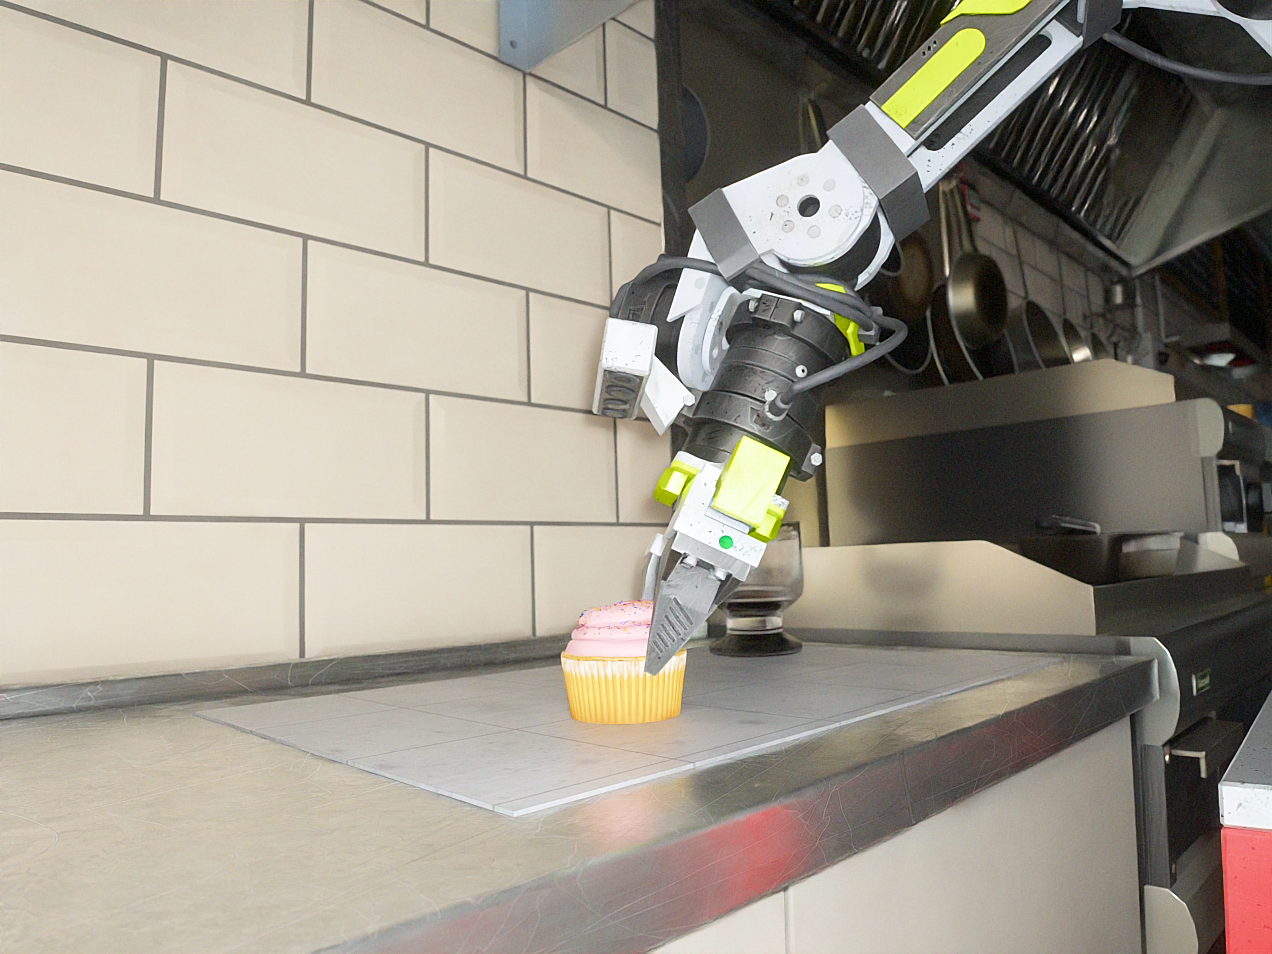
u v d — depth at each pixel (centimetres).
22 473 49.1
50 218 51.1
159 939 17.8
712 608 39.6
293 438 60.8
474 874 21.6
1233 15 41.2
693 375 47.5
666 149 91.7
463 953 19.5
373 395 65.6
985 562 69.2
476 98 74.7
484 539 71.4
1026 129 206.5
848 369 38.5
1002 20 40.3
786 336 44.3
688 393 44.8
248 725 42.7
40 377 50.2
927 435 137.6
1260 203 254.6
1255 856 28.8
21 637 48.3
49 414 50.4
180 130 57.0
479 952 19.8
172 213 56.4
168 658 53.8
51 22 52.0
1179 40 227.4
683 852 24.7
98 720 45.7
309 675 58.4
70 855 23.3
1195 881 61.0
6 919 18.8
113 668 51.6
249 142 60.3
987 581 69.0
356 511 63.9
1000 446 129.2
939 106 41.2
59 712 48.1
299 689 56.8
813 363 44.5
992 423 130.3
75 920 18.8
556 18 75.6
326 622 61.3
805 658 64.8
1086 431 120.5
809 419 45.0
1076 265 259.6
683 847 24.7
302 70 63.7
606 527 81.3
